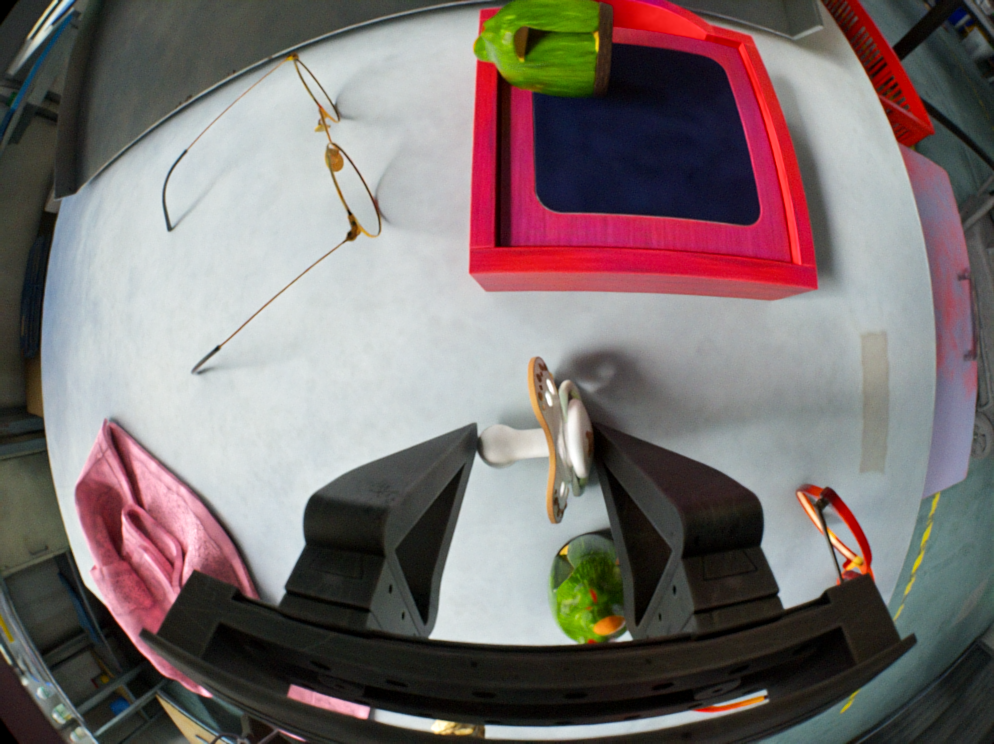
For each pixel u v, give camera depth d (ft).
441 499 0.384
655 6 0.342
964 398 0.883
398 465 0.315
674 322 0.466
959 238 0.847
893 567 0.421
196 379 0.547
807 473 0.448
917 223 0.398
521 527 0.494
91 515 0.486
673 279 0.375
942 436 0.914
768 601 0.172
